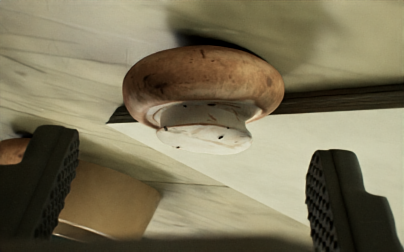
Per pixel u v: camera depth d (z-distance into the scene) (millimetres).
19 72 324
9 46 295
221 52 223
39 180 173
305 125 260
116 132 375
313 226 187
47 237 175
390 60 216
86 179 454
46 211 164
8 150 409
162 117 233
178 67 219
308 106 250
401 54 211
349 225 167
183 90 218
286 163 310
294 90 258
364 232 164
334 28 207
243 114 230
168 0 219
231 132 227
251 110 232
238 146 237
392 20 194
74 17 250
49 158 182
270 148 296
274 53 234
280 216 458
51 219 172
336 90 247
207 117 224
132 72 231
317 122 254
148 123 243
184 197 482
